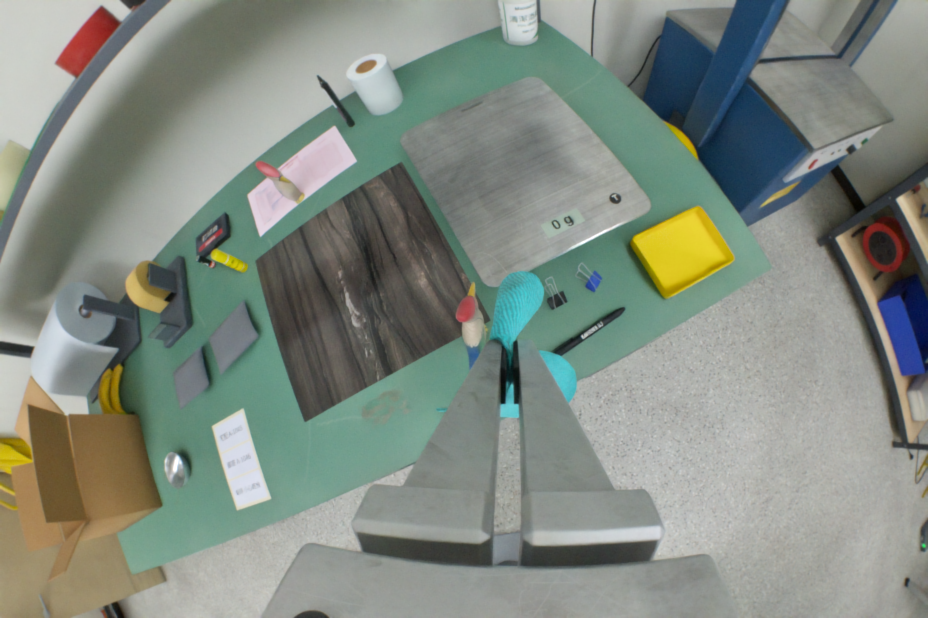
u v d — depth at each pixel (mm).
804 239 1099
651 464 1177
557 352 446
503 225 456
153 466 593
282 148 598
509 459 1281
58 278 502
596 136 443
